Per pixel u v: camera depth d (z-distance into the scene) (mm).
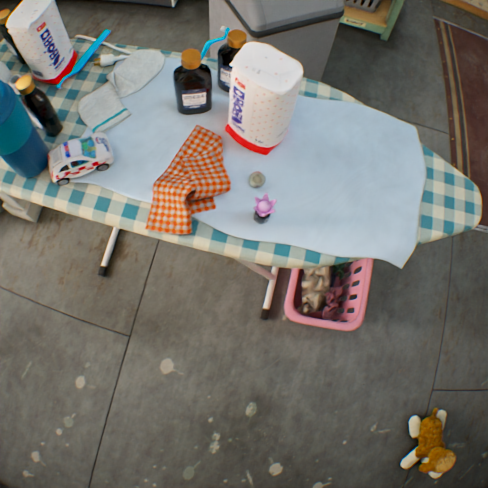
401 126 717
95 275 1470
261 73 547
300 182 668
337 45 1962
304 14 1159
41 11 620
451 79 1885
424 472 995
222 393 1284
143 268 1485
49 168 661
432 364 1289
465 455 1081
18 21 614
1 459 1107
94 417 1230
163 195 642
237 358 1340
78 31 2020
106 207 652
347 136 707
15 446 1144
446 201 652
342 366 1314
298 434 1205
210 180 638
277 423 1228
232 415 1246
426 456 1048
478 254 1477
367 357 1324
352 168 679
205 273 1478
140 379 1303
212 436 1210
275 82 541
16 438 1161
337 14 1207
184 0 2107
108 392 1277
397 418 1204
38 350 1334
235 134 692
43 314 1397
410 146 698
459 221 634
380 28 1925
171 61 780
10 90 525
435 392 1235
